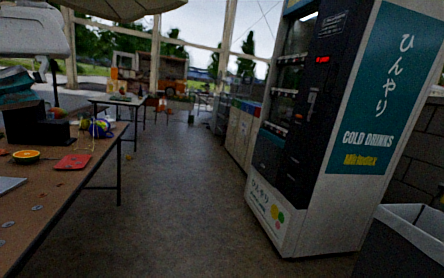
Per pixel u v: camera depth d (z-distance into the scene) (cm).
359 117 112.0
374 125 116.8
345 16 97.5
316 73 113.5
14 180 65.3
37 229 49.9
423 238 82.3
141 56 1085.2
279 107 174.3
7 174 70.1
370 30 96.9
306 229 129.9
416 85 115.4
